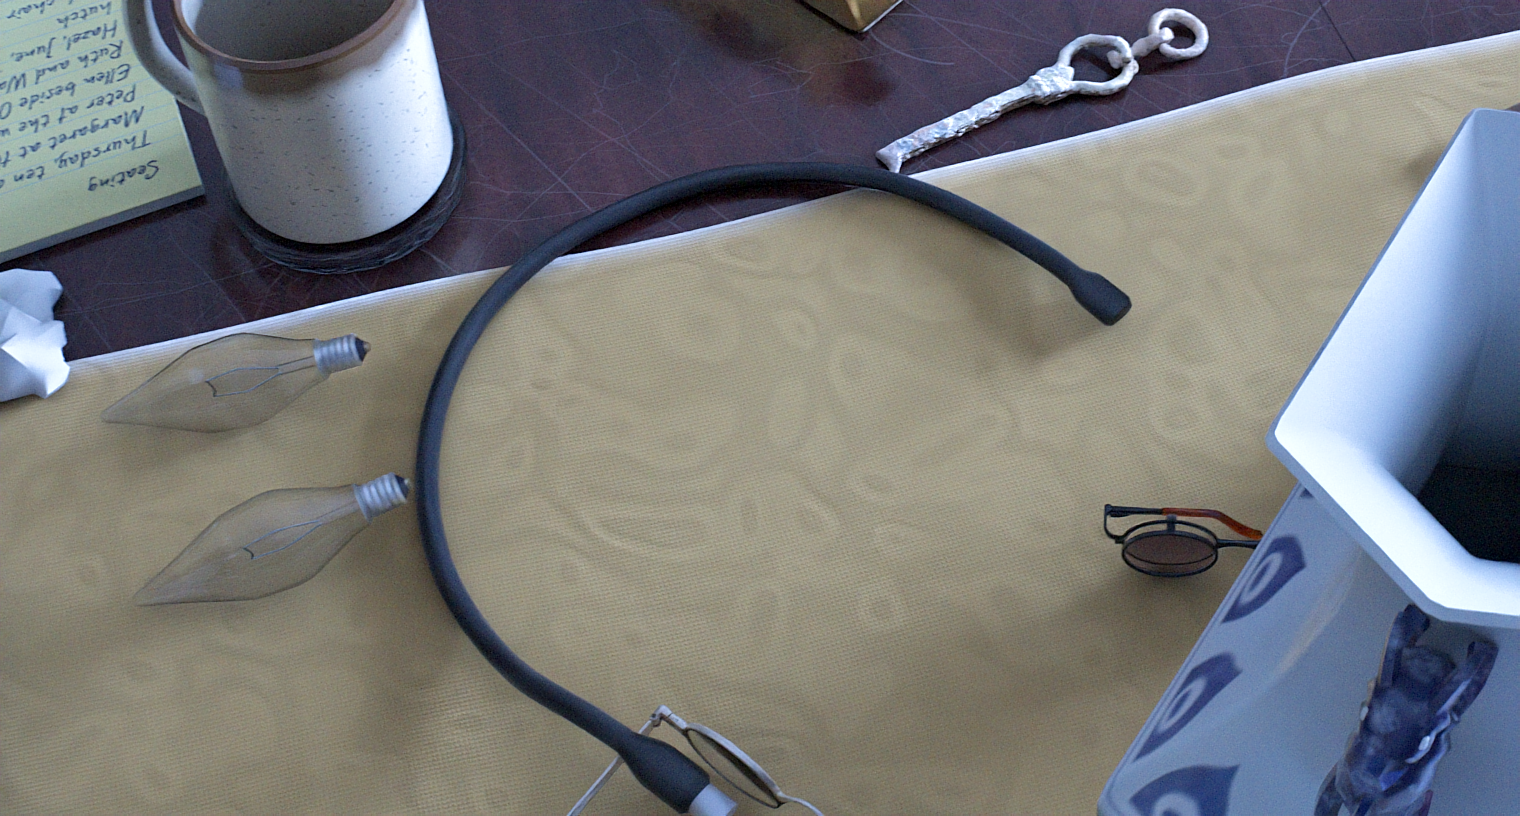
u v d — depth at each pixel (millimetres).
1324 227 821
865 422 763
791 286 802
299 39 829
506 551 727
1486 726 440
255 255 813
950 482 747
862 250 813
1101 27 894
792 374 776
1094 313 786
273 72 733
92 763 670
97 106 855
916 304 797
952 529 735
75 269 808
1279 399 770
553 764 675
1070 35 891
